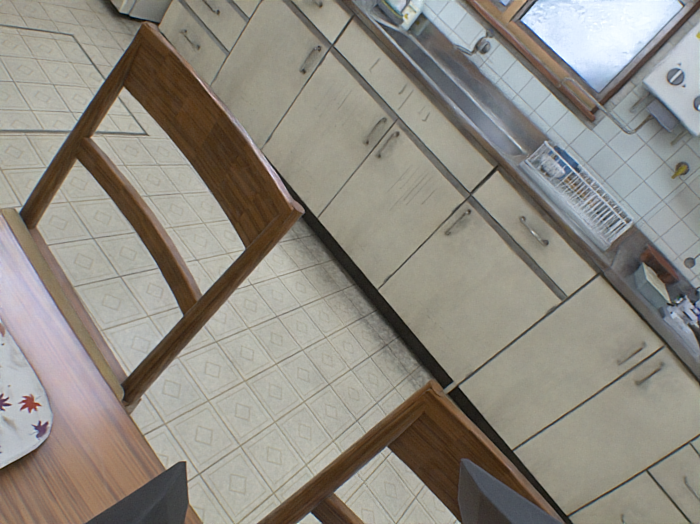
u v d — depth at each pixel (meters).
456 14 2.496
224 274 0.759
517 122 2.429
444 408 0.627
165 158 2.117
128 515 0.091
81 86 2.078
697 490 1.790
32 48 2.031
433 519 1.722
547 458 2.042
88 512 0.408
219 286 0.761
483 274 2.046
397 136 2.122
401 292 2.229
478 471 0.112
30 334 0.477
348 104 2.208
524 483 0.620
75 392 0.469
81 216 1.635
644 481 1.878
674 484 1.828
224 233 2.032
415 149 2.098
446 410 0.627
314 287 2.169
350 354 2.023
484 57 2.467
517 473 0.624
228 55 2.469
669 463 1.827
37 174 1.629
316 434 1.647
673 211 2.200
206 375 1.532
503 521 0.094
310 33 2.240
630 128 2.227
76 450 0.435
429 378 2.261
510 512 0.095
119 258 1.620
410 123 2.091
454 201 2.055
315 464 1.568
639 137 2.216
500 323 2.046
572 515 2.028
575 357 1.932
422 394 0.634
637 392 1.848
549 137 2.388
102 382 0.493
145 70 0.820
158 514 0.097
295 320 1.950
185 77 0.792
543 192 1.959
